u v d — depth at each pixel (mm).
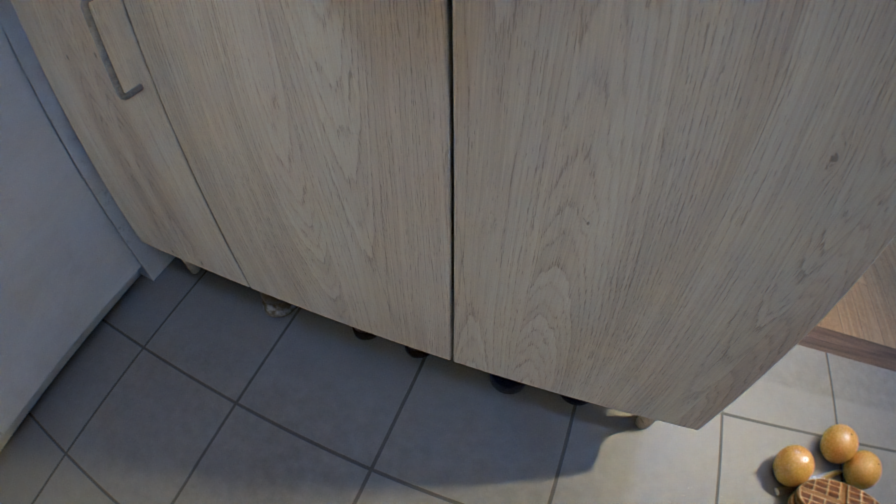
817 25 180
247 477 657
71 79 519
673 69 245
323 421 734
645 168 306
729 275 338
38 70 561
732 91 236
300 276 642
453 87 325
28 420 693
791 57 202
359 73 345
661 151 290
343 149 417
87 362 807
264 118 426
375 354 829
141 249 917
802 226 273
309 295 676
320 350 838
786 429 647
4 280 591
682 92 253
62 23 432
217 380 789
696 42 226
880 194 222
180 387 776
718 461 631
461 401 756
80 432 689
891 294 832
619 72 263
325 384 786
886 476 533
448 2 278
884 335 751
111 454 665
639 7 227
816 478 565
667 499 600
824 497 492
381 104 361
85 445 671
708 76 237
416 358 821
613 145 304
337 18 313
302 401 761
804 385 703
